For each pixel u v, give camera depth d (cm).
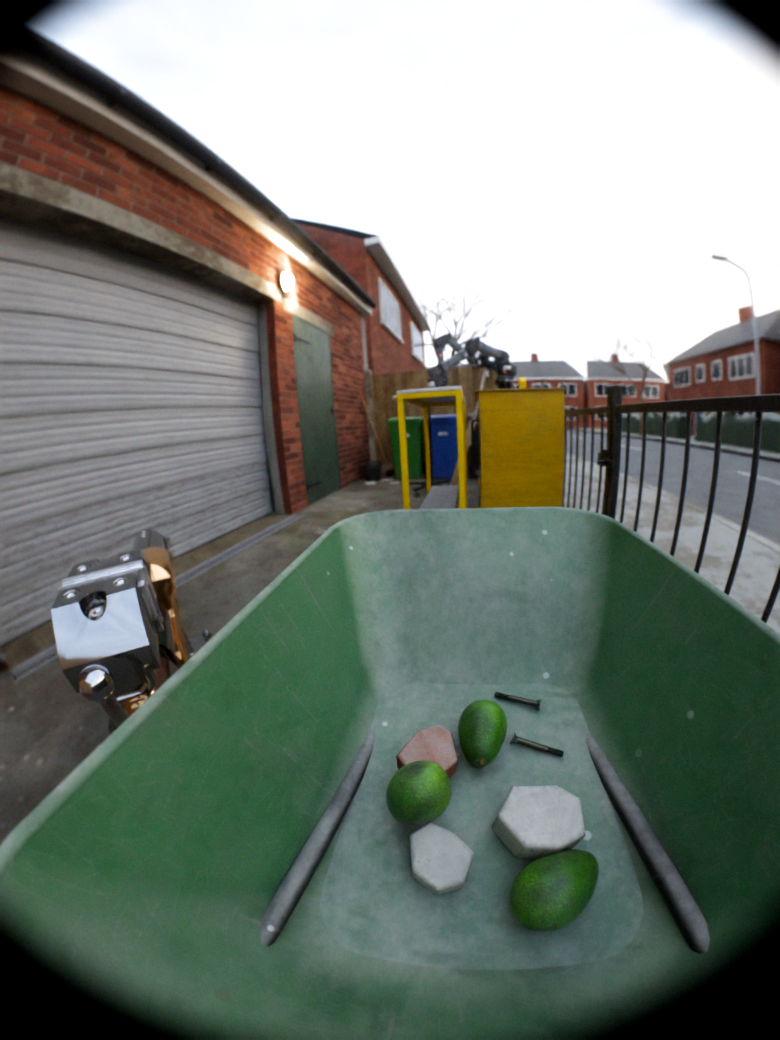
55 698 58.4
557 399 125.7
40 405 95.2
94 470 128.5
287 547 201.9
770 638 15.1
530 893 12.0
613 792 21.4
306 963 8.1
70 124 47.2
